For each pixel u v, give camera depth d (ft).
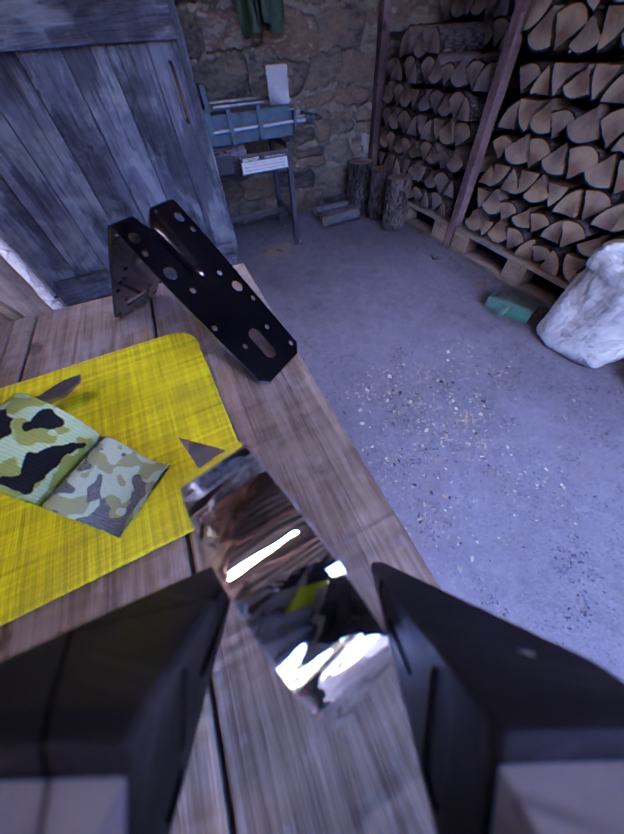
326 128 7.187
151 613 0.183
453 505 3.132
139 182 4.047
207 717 0.402
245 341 0.748
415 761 0.369
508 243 5.461
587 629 2.455
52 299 4.762
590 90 3.782
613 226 4.033
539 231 5.257
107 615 0.179
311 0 5.638
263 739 0.386
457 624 0.187
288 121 5.663
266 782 0.364
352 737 0.384
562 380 4.133
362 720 0.393
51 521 0.570
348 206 7.947
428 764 0.169
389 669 0.423
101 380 0.805
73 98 3.302
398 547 0.521
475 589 2.662
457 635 0.174
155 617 0.179
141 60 3.301
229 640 0.452
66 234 4.134
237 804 0.355
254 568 0.221
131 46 3.206
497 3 5.275
